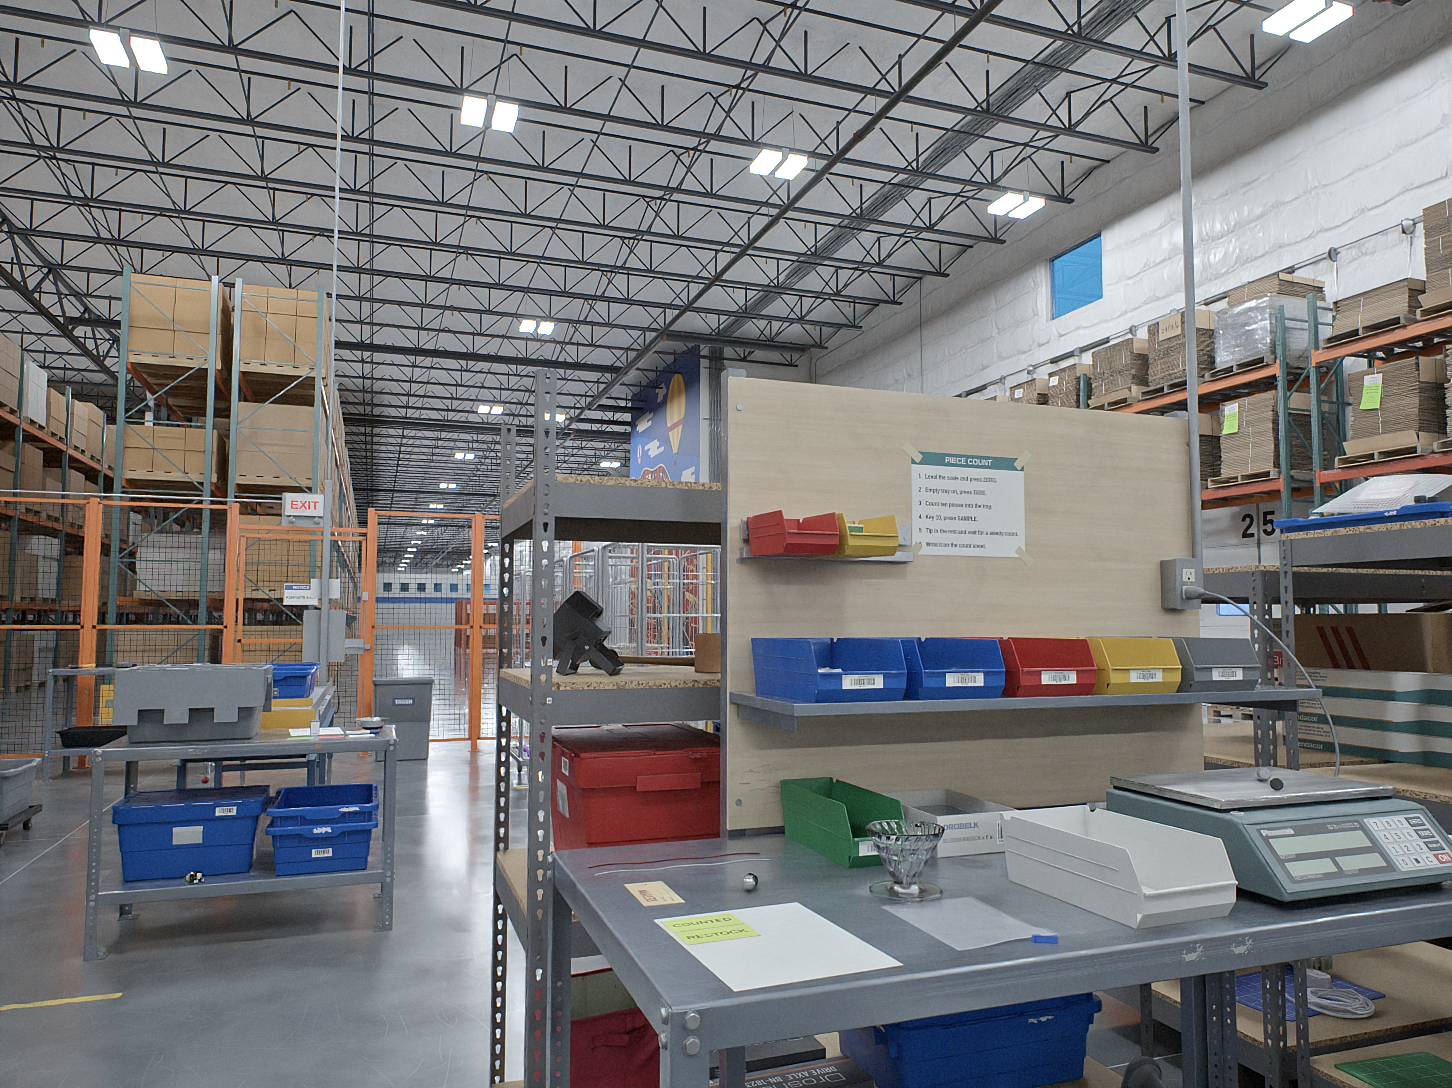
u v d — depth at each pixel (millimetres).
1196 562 2227
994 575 2099
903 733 2001
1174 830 1449
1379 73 12894
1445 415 11019
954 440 2086
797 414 1964
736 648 1889
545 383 1999
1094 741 2161
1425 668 2795
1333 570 2726
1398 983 3017
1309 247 13790
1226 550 15018
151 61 12460
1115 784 1693
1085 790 2145
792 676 1703
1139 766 2198
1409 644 2841
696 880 1536
